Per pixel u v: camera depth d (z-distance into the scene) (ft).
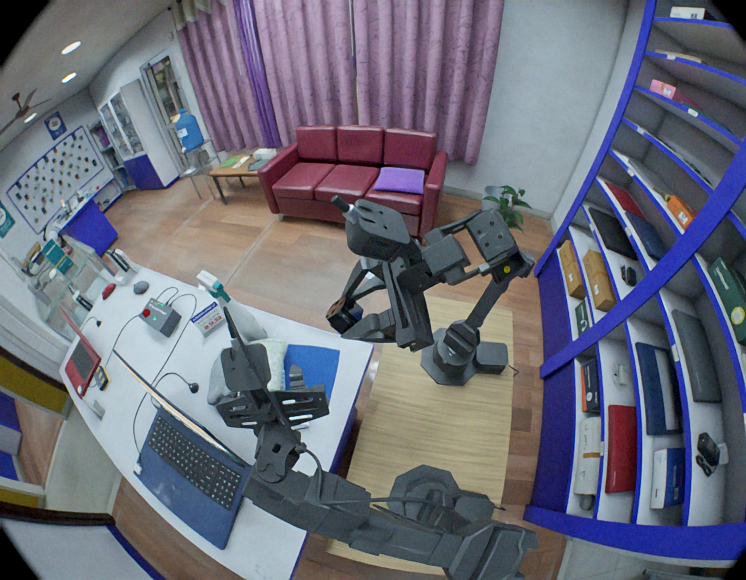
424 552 0.594
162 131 8.069
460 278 0.739
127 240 7.604
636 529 0.908
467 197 7.897
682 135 1.549
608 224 3.383
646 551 0.633
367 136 5.866
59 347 1.780
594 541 1.295
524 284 5.757
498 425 2.193
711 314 1.335
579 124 4.543
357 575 2.452
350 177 6.135
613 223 3.421
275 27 4.041
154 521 2.442
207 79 5.484
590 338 3.038
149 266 6.495
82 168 7.408
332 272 6.036
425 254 0.775
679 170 1.806
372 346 2.114
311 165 6.670
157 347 2.057
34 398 2.125
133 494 2.651
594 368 2.918
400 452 2.099
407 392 2.447
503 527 0.685
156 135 7.993
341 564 2.570
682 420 1.415
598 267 3.337
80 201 5.676
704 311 1.460
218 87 5.715
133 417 1.585
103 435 1.391
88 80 4.301
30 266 2.147
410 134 5.559
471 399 2.374
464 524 1.065
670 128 1.769
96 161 8.235
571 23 2.522
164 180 9.593
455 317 2.946
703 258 1.242
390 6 3.377
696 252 1.285
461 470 1.964
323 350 2.090
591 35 2.503
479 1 2.887
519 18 3.012
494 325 2.867
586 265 3.661
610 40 2.319
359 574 2.464
